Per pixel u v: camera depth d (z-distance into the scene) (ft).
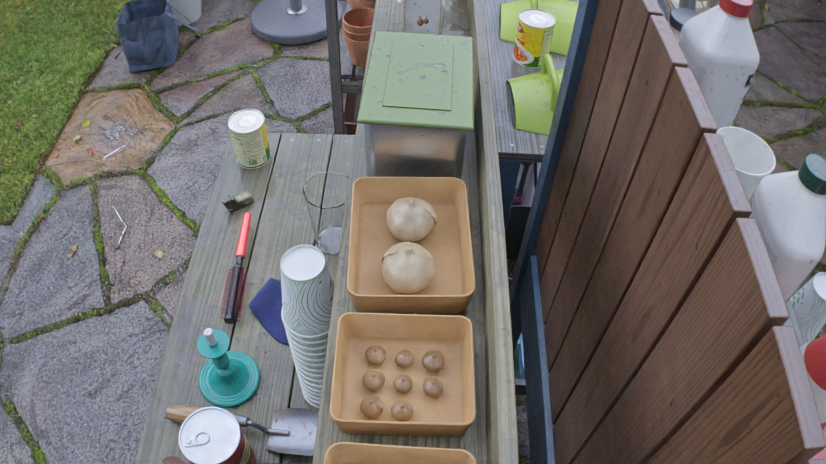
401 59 2.405
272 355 3.362
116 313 6.675
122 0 10.986
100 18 10.710
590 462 2.508
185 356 3.336
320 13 10.259
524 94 3.825
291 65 9.630
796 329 1.983
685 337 1.698
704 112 1.687
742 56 2.059
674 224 1.825
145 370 6.247
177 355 3.337
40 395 5.978
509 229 6.816
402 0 3.377
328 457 1.649
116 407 5.959
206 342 2.955
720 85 2.151
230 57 9.783
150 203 7.741
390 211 2.227
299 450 2.972
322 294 2.452
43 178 8.006
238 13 10.676
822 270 7.267
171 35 9.491
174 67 9.625
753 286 1.331
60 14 10.747
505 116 3.862
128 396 6.046
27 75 9.608
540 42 4.034
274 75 9.459
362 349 1.994
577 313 2.914
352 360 1.968
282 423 3.093
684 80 1.783
